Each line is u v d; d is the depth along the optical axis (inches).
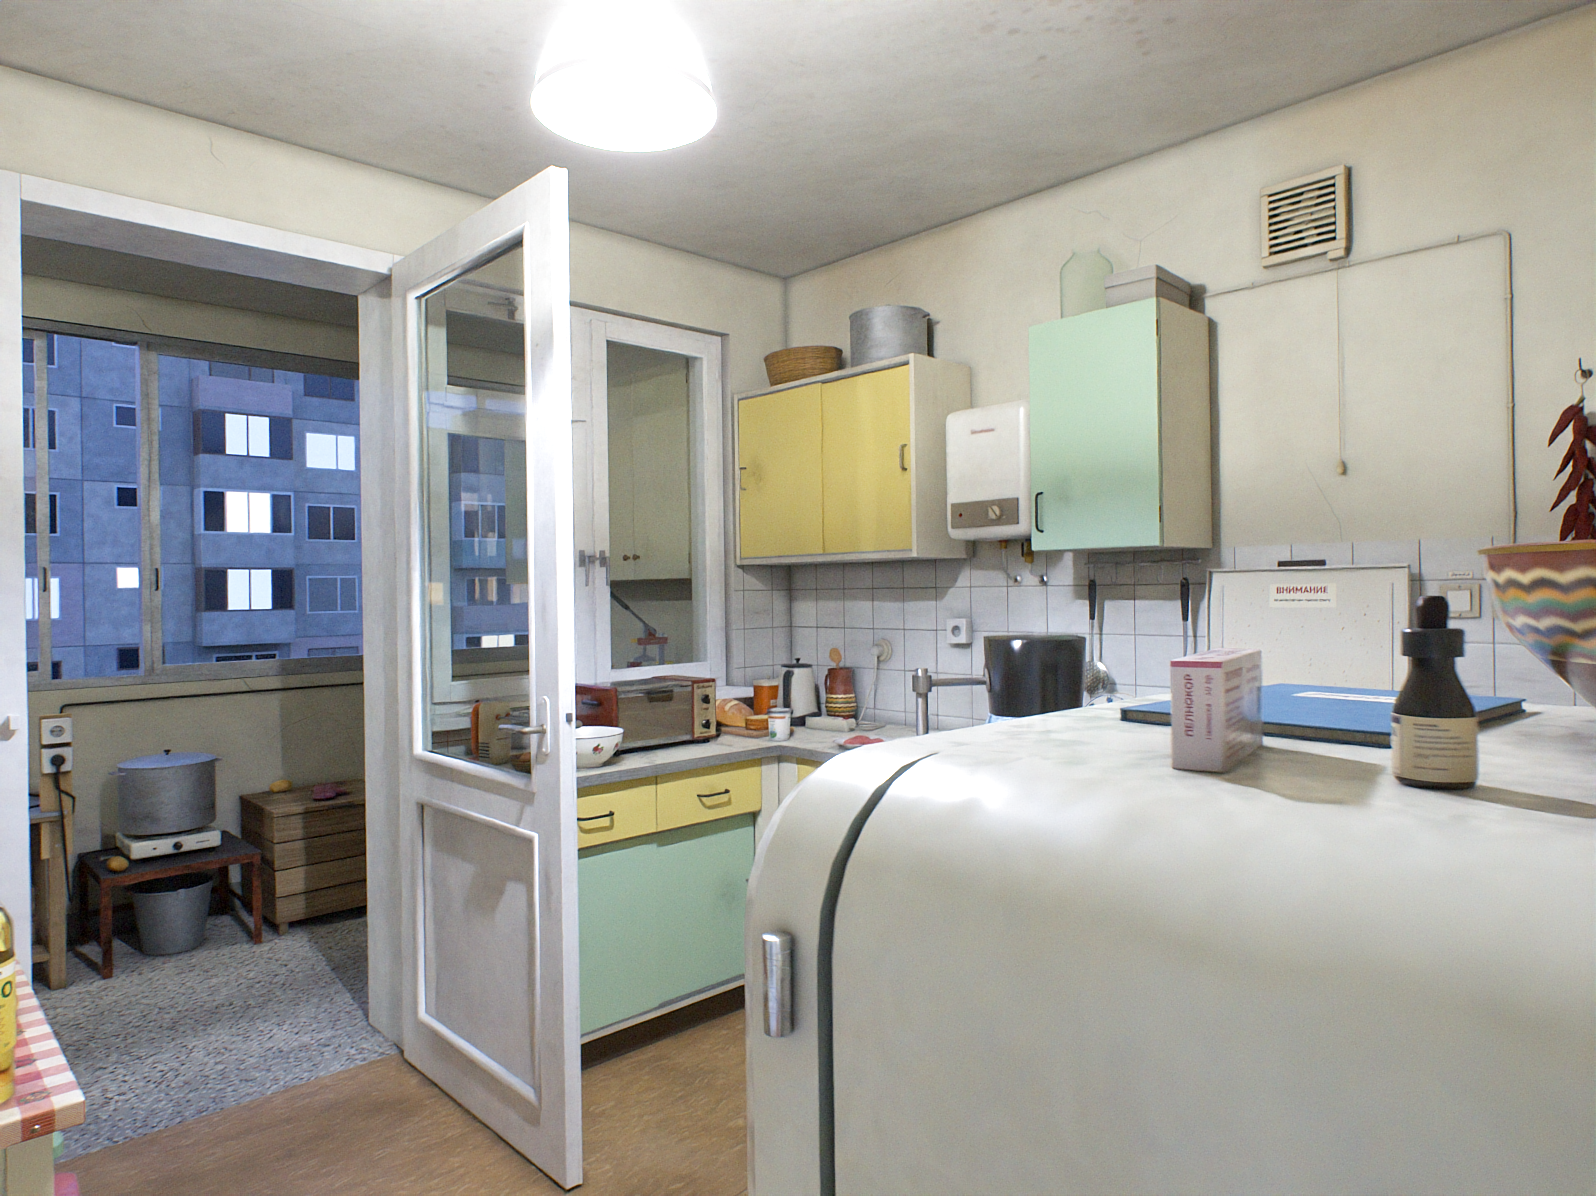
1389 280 97.98
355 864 165.22
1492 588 20.33
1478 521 92.85
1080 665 81.70
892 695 145.18
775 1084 18.76
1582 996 10.56
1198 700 17.01
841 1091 17.40
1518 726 21.65
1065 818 15.96
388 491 118.66
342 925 162.06
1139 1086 13.37
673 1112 102.37
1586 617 17.68
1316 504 103.08
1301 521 104.16
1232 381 109.18
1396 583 96.04
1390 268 97.89
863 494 133.91
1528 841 12.49
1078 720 24.88
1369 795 14.93
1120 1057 13.59
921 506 127.09
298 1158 94.91
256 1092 107.72
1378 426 98.83
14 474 92.58
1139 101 102.98
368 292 122.54
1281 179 105.22
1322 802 14.63
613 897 112.80
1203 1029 12.84
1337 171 100.11
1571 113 87.48
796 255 149.06
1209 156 110.74
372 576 122.54
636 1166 92.83
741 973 126.33
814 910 18.11
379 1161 94.23
